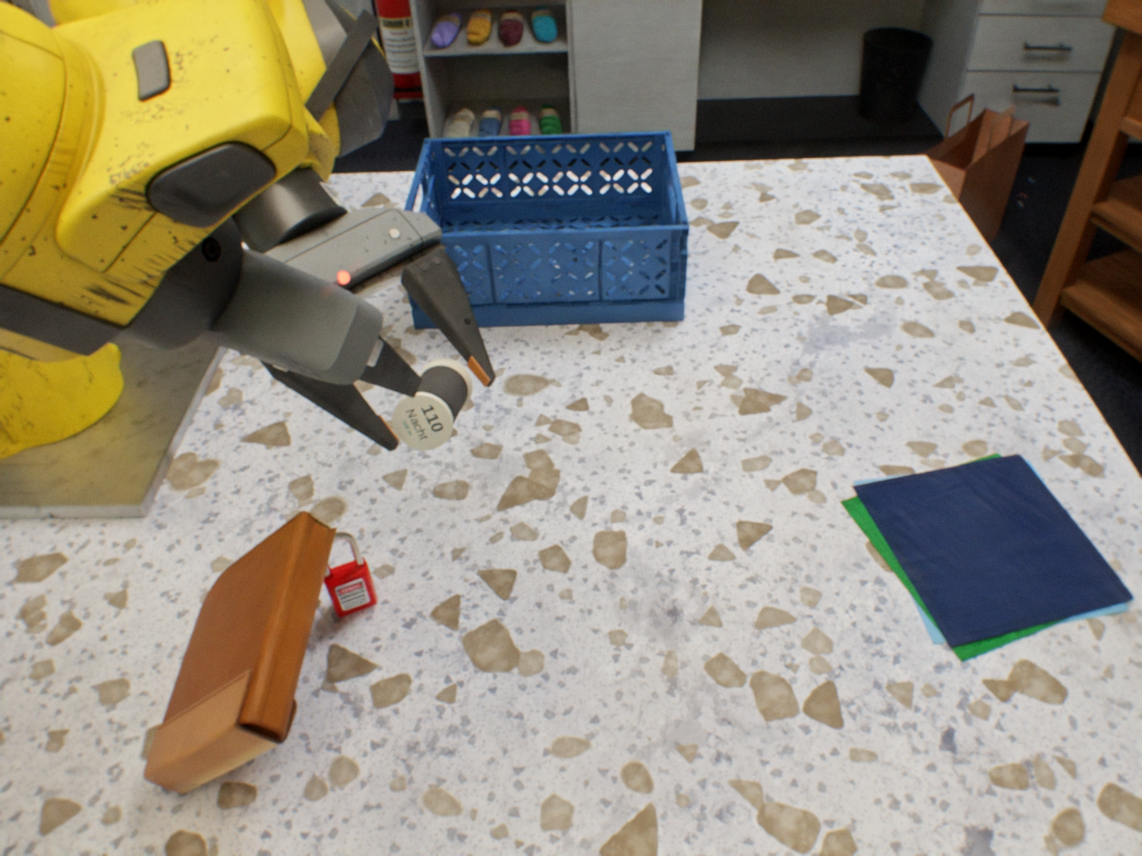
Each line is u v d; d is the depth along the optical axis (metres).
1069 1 2.687
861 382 0.933
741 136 3.101
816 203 1.231
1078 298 2.204
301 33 0.529
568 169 1.163
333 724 0.649
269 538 0.663
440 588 0.741
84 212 0.210
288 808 0.600
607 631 0.705
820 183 1.276
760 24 3.205
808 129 3.130
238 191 0.230
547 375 0.956
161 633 0.713
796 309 1.038
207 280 0.274
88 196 0.209
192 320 0.278
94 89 0.219
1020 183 2.977
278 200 0.432
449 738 0.639
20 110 0.197
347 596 0.709
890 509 0.791
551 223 1.193
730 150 3.101
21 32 0.205
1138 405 2.102
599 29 2.743
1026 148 3.110
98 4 0.430
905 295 1.054
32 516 0.809
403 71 3.208
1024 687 0.655
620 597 0.729
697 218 1.209
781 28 3.215
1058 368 0.942
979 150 2.608
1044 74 2.852
